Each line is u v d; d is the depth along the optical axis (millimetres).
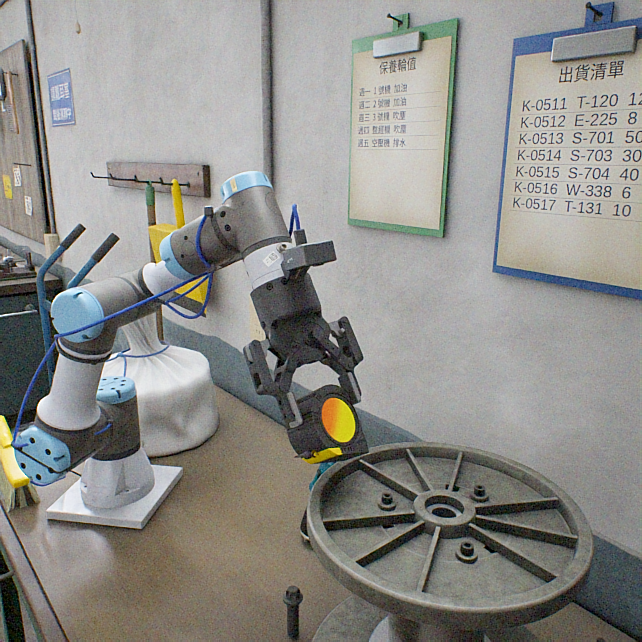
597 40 671
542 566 543
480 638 634
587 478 788
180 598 822
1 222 3334
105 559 900
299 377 1288
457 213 884
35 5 2311
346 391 689
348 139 1043
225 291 1485
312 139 1121
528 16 748
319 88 1082
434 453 761
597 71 684
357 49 981
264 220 670
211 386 1290
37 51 2388
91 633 761
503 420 880
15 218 3044
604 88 681
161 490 1055
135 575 866
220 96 1353
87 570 876
